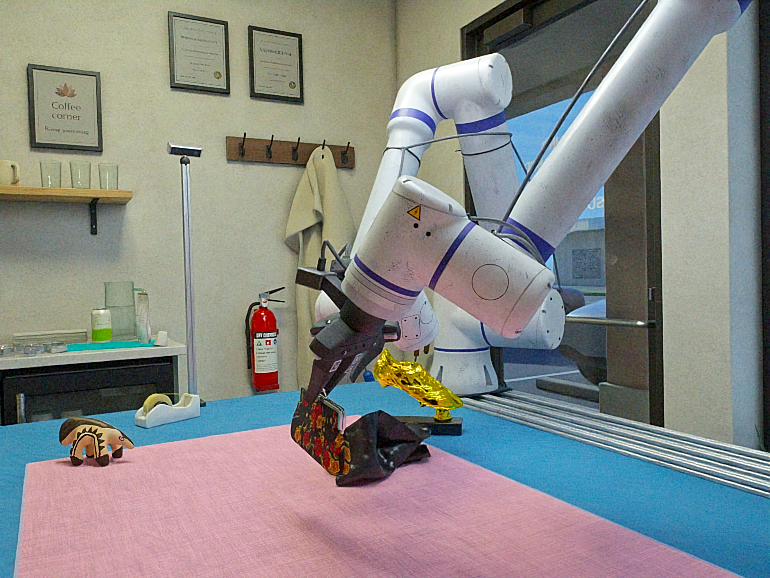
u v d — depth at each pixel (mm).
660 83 809
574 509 904
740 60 1589
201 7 2556
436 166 2731
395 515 898
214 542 822
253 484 1047
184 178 1687
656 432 1269
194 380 1704
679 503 920
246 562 762
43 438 1397
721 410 1607
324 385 841
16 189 2070
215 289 2593
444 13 2639
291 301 2756
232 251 2626
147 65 2456
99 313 2158
